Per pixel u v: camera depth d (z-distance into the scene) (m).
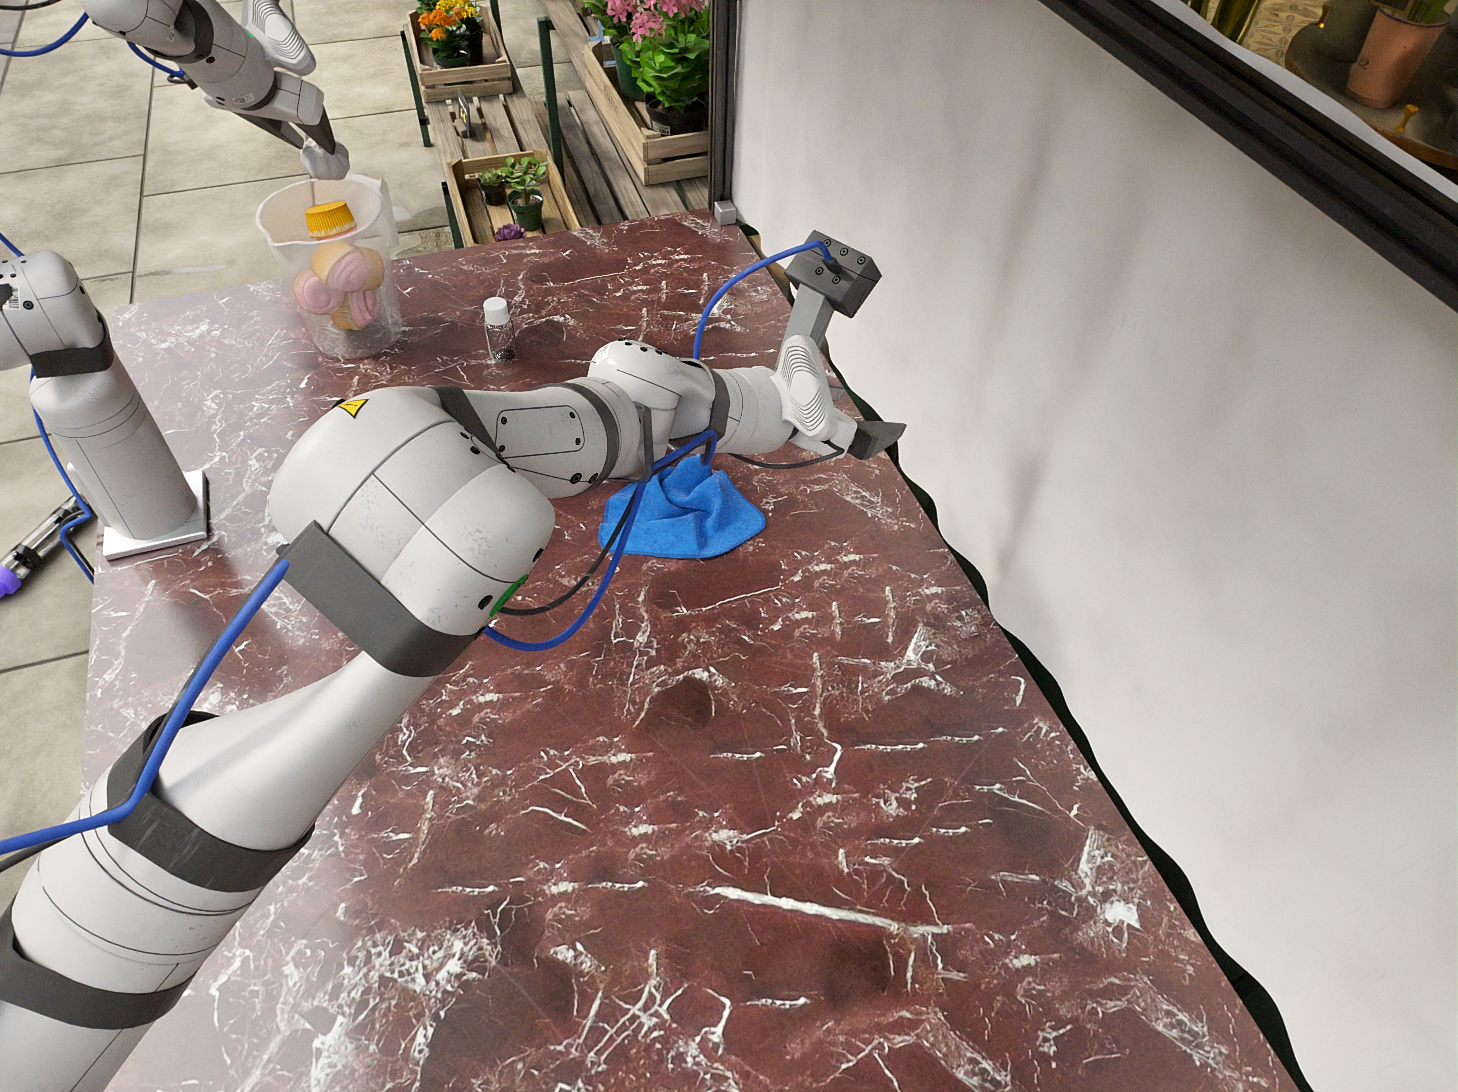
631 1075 0.797
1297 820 0.752
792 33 1.280
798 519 1.196
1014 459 1.018
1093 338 0.836
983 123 0.920
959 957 0.866
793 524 1.190
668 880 0.903
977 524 1.118
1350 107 3.202
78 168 3.280
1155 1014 0.840
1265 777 0.784
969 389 1.072
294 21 4.084
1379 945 0.720
